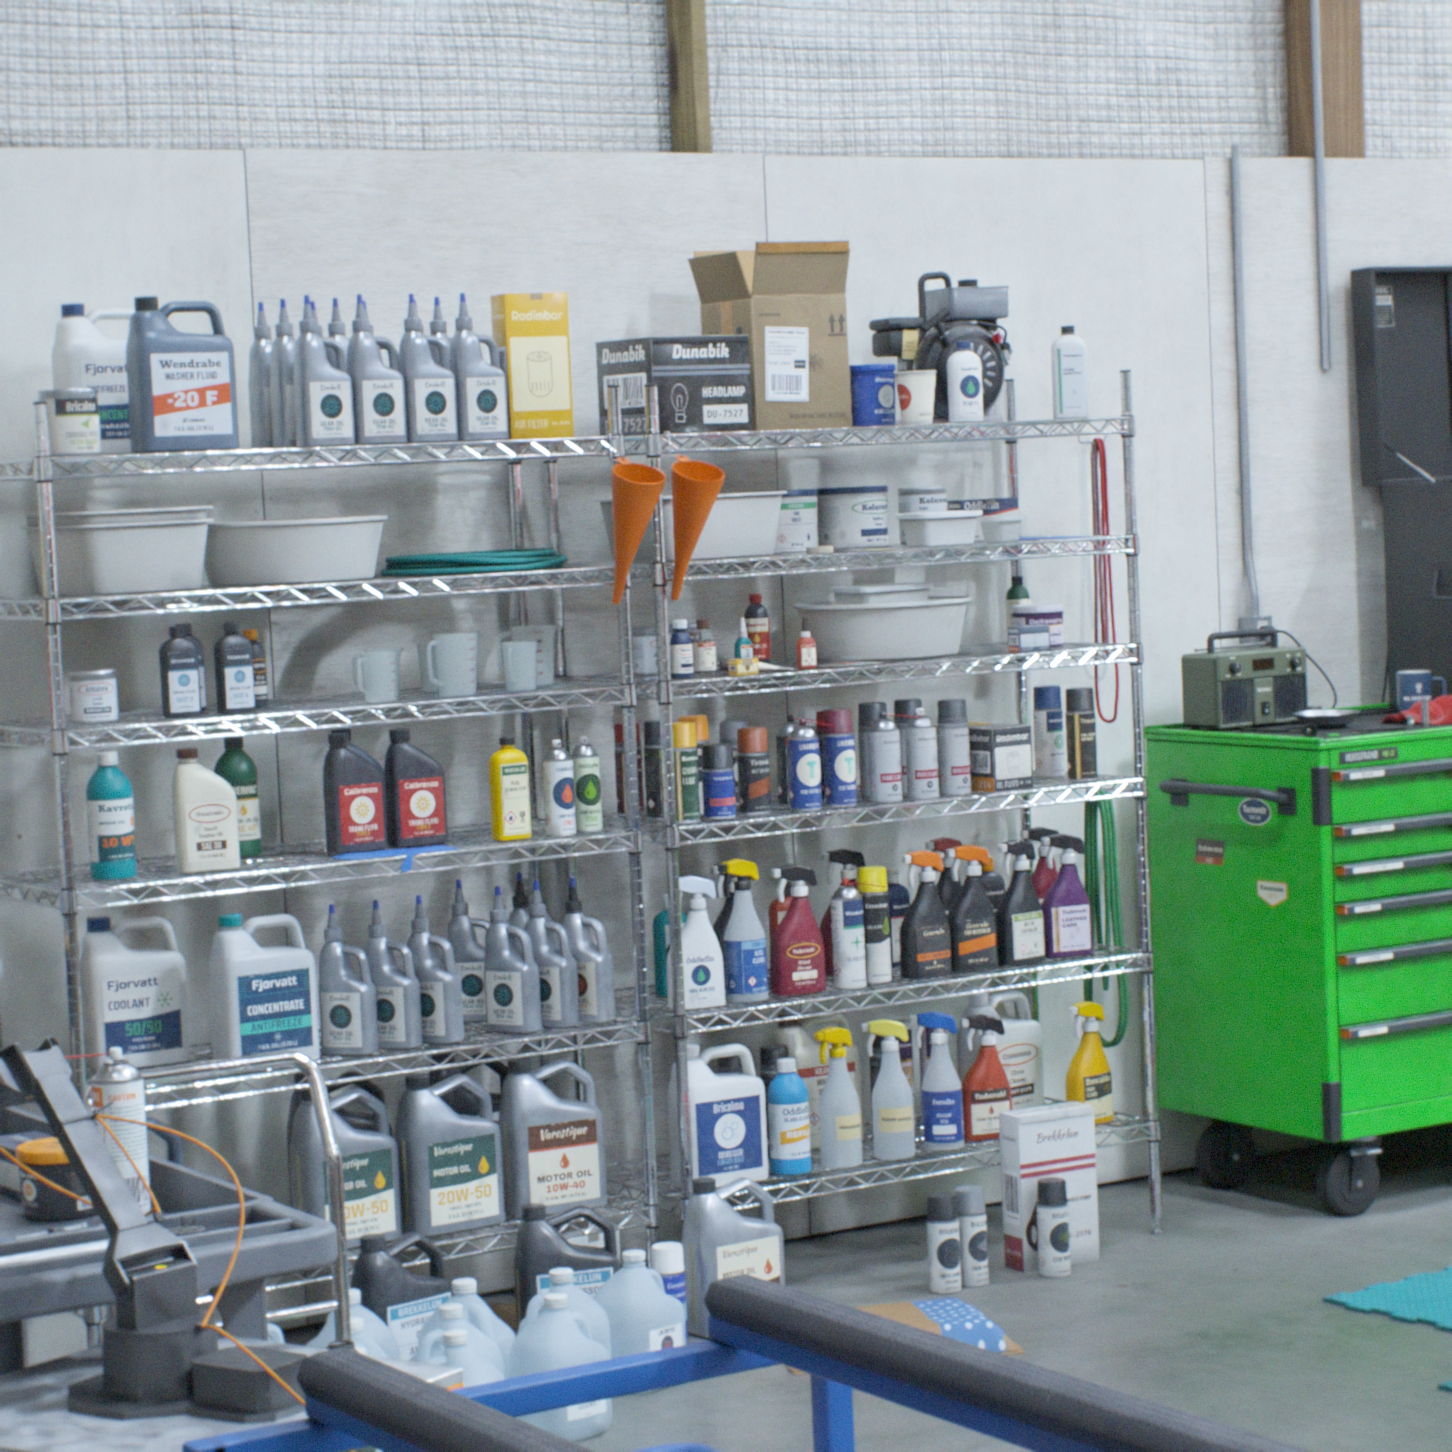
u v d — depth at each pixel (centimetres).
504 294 698.0
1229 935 804.1
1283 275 854.2
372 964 691.8
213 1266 411.5
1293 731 797.5
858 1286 747.0
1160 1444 266.6
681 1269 699.9
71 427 652.9
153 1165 467.8
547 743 754.0
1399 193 872.4
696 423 720.0
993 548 812.7
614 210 757.8
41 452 642.7
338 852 689.6
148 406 660.3
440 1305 637.0
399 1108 697.4
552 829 706.8
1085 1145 758.7
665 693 712.2
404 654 735.6
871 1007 740.8
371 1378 291.8
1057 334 819.9
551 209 749.8
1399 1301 709.1
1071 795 826.8
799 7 795.0
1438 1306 703.6
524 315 700.1
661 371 714.6
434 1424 279.8
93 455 655.9
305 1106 684.5
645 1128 714.4
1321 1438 617.5
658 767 730.5
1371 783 781.9
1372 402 858.2
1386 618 859.7
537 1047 699.9
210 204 709.6
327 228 723.1
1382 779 783.5
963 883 764.1
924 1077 761.1
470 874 745.5
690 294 768.3
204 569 711.8
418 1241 675.6
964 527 755.1
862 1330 301.5
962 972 812.4
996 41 821.7
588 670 758.5
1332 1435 619.1
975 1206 740.6
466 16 748.4
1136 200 830.4
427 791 699.1
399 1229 693.1
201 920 714.2
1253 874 795.4
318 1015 728.4
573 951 714.7
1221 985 807.8
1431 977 793.2
